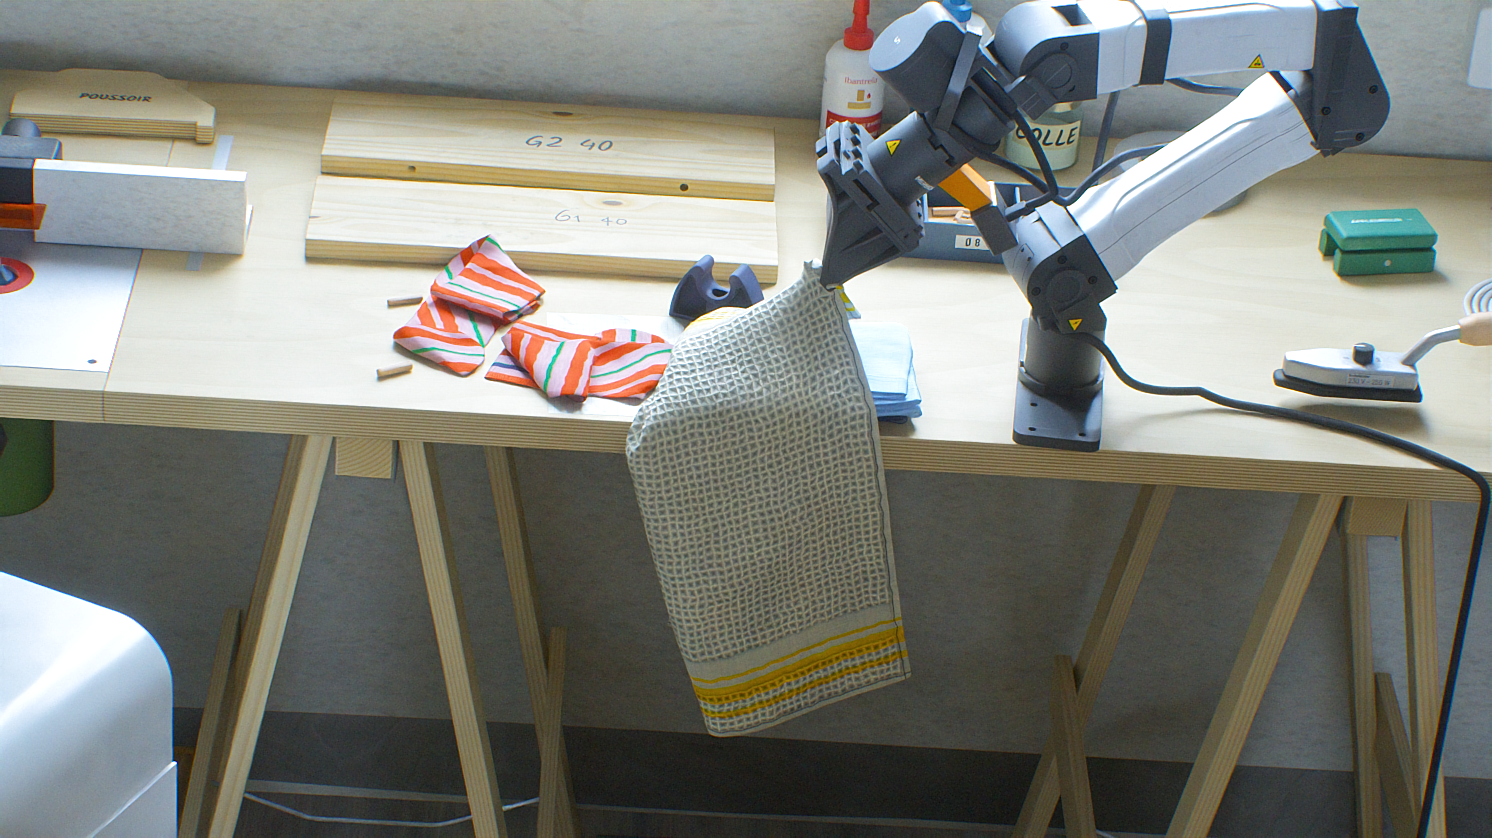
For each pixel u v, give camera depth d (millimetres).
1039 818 3901
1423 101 3613
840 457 3102
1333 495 3168
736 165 3461
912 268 3353
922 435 3104
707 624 3144
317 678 3918
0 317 3159
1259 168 3099
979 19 3499
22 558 3843
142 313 3182
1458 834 4030
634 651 3906
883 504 3129
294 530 3174
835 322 3113
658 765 3975
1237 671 3285
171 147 3451
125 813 2644
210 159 3434
